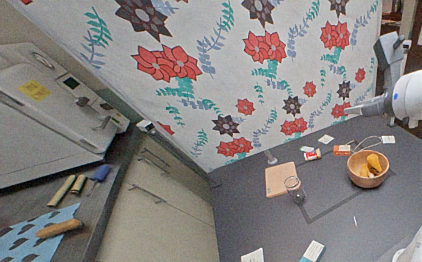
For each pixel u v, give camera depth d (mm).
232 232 762
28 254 519
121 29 562
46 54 768
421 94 232
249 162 1072
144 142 1070
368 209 814
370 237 723
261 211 829
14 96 572
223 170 1033
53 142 678
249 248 712
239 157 1086
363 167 905
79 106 768
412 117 274
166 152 1231
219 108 854
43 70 702
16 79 600
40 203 652
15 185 723
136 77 645
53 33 497
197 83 749
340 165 1022
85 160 760
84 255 514
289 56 870
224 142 975
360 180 812
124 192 776
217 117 875
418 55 1686
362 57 1092
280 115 1050
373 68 1191
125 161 821
